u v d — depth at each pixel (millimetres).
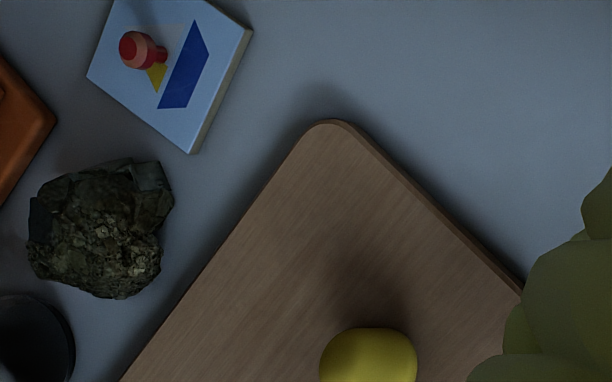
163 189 349
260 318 332
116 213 334
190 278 361
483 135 288
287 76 321
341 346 283
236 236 331
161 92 342
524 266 289
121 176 337
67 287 396
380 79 303
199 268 358
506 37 279
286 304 325
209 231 352
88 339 396
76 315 397
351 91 310
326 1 308
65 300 398
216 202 348
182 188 355
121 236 337
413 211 293
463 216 297
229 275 336
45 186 324
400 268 299
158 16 336
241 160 338
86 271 342
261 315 332
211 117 338
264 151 332
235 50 323
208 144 345
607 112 268
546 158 279
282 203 318
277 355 331
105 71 354
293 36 317
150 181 347
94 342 394
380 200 298
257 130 332
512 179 286
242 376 341
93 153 375
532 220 285
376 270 304
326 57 312
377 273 304
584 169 274
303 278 319
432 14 290
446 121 294
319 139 306
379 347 278
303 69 318
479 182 292
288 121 325
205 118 335
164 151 356
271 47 323
